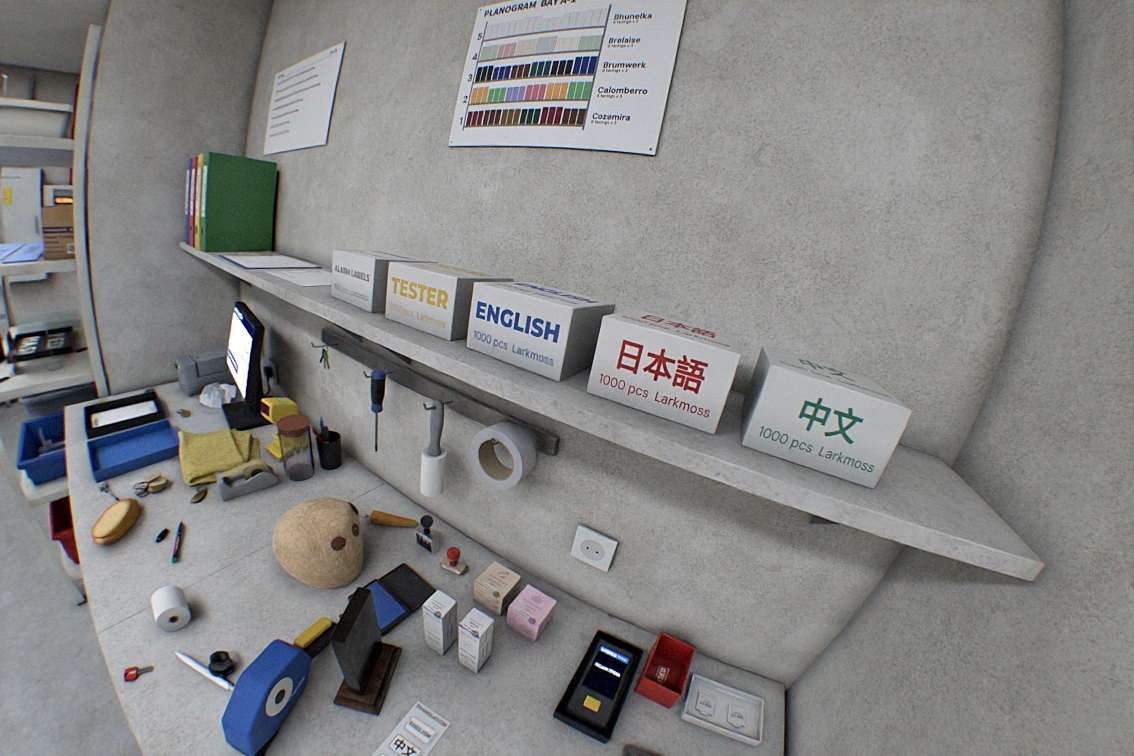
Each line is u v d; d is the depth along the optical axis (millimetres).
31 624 492
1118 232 172
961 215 335
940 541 224
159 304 924
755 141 428
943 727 208
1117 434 158
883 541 447
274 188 922
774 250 450
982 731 166
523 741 417
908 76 322
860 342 424
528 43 519
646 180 501
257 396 990
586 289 574
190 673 325
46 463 643
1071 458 202
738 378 504
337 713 377
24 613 498
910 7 292
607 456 617
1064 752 90
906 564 408
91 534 391
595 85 493
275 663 346
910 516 244
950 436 386
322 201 837
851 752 304
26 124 393
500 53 543
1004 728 148
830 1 335
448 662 516
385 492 888
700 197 475
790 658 542
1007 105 272
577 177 542
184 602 394
